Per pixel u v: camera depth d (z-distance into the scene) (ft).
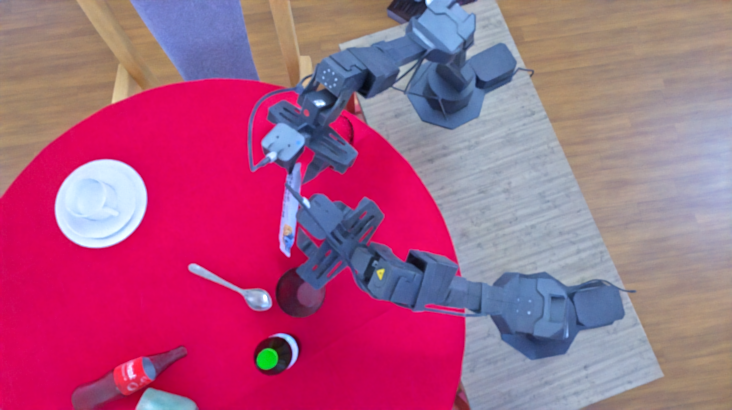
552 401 3.621
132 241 3.188
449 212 3.920
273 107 2.323
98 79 6.108
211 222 3.220
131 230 3.148
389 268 1.891
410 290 1.953
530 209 3.932
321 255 2.131
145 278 3.138
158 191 3.261
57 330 3.063
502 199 3.947
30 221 3.209
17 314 3.082
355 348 3.058
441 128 4.073
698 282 5.641
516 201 3.945
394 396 3.000
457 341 3.071
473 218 3.911
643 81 6.176
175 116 3.376
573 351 3.699
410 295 1.964
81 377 3.005
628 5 6.406
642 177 5.905
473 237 3.878
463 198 3.946
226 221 3.222
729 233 5.768
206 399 2.985
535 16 6.358
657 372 3.673
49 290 3.116
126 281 3.133
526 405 3.613
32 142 5.923
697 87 6.165
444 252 3.191
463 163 4.009
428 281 1.976
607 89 6.147
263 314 3.097
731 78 6.197
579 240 3.882
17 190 3.252
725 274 5.664
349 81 2.053
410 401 2.994
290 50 3.767
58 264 3.151
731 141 6.015
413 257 2.072
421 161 4.009
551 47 6.265
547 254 3.855
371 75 2.197
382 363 3.040
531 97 4.140
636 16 6.373
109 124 3.358
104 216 3.092
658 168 5.931
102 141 3.332
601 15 6.371
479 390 3.633
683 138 6.017
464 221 3.905
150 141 3.336
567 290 3.767
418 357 3.050
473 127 4.077
